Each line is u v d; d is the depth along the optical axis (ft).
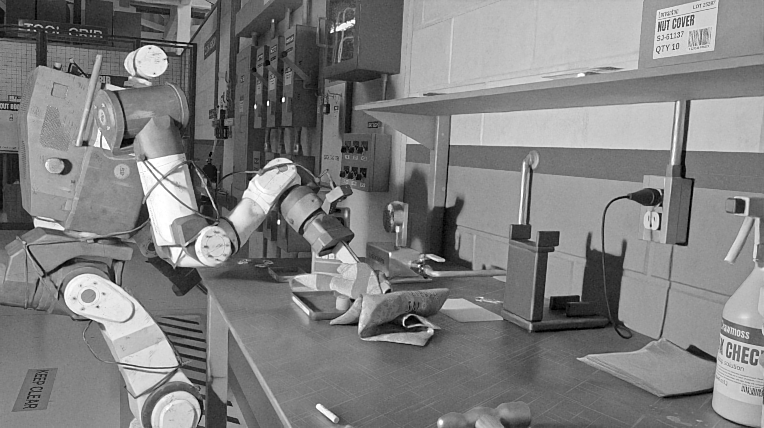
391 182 7.175
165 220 3.925
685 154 3.498
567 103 3.920
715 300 3.319
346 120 8.426
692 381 2.884
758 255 2.486
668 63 2.637
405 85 6.881
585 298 4.252
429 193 6.102
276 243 11.520
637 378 2.890
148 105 3.828
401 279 4.890
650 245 3.746
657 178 3.473
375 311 3.366
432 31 6.410
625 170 3.922
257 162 12.280
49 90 3.998
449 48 6.071
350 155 7.724
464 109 4.927
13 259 4.086
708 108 3.360
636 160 3.838
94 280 4.321
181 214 3.945
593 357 3.186
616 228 3.991
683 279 3.503
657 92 3.054
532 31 4.838
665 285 3.637
